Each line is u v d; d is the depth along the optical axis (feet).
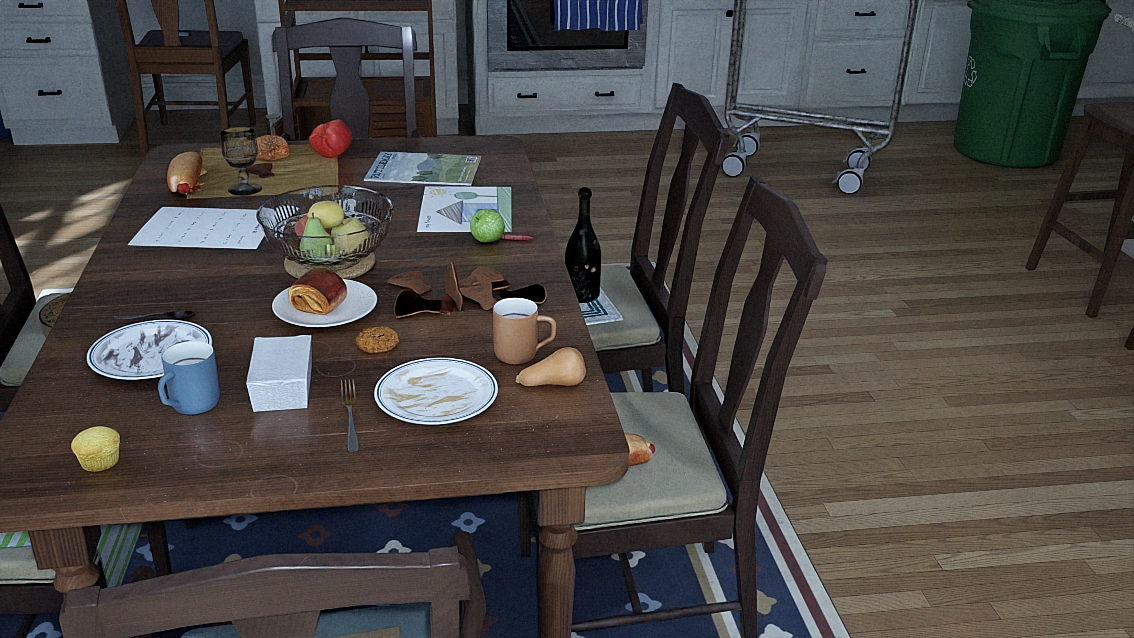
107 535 6.629
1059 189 13.078
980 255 13.984
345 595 3.889
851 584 8.503
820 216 15.013
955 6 17.624
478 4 16.495
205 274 7.410
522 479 5.488
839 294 12.920
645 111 17.709
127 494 5.293
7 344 8.546
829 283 13.175
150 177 8.952
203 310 6.957
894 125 15.465
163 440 5.694
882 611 8.251
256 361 6.022
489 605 8.179
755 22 17.224
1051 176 16.565
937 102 18.363
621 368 8.913
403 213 8.419
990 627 8.136
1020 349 11.848
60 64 16.043
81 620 3.711
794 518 9.199
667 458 7.280
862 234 14.498
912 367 11.456
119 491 5.313
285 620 3.953
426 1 14.574
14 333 8.716
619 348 8.857
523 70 17.039
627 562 7.766
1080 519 9.290
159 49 15.880
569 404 6.078
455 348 6.601
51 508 5.191
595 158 16.867
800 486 9.593
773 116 16.026
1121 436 10.413
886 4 17.414
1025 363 11.584
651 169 9.487
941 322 12.355
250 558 3.756
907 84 18.148
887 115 18.678
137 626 3.788
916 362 11.550
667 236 9.170
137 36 17.797
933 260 13.820
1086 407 10.849
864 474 9.772
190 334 6.590
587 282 9.082
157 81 17.394
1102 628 8.164
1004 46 16.080
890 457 10.013
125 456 5.564
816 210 15.200
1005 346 11.899
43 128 16.690
